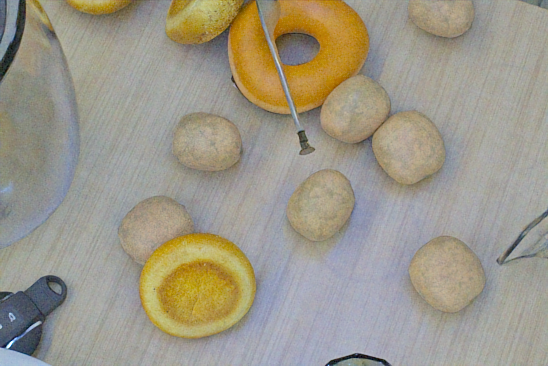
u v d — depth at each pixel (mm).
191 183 799
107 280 773
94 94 824
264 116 817
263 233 785
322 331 759
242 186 798
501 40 839
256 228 786
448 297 734
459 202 793
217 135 762
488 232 784
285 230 786
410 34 841
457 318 762
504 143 809
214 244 723
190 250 720
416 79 828
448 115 817
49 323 762
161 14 848
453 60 833
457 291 733
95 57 835
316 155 806
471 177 799
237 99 822
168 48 838
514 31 842
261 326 761
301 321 762
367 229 786
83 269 776
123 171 802
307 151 761
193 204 793
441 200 793
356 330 760
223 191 796
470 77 828
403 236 784
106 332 760
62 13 849
